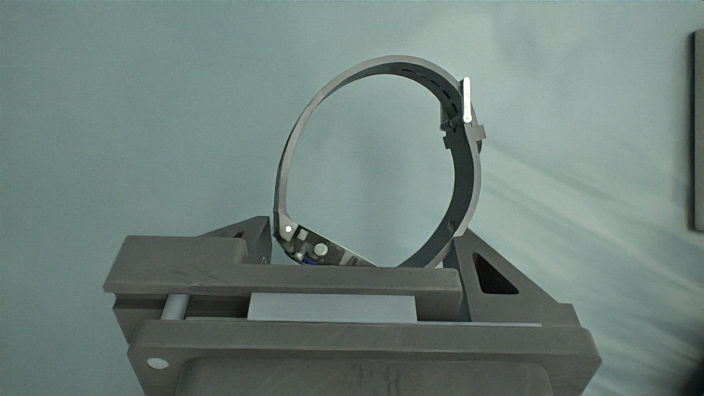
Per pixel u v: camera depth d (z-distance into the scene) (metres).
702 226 0.256
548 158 0.257
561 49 0.254
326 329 0.115
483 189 0.257
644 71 0.256
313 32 0.248
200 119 0.248
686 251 0.264
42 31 0.242
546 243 0.260
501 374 0.113
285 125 0.250
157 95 0.247
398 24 0.249
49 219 0.248
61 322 0.252
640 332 0.266
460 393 0.109
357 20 0.248
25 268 0.250
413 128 0.253
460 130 0.183
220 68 0.247
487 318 0.150
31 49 0.242
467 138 0.178
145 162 0.249
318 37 0.248
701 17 0.255
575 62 0.254
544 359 0.115
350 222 0.255
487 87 0.253
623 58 0.255
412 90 0.252
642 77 0.256
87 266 0.251
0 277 0.249
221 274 0.126
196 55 0.246
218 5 0.245
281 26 0.247
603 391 0.267
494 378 0.112
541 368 0.116
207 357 0.113
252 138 0.250
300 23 0.247
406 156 0.254
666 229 0.263
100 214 0.249
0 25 0.241
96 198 0.249
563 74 0.254
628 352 0.266
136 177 0.249
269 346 0.112
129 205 0.250
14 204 0.247
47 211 0.248
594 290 0.263
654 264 0.264
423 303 0.129
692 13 0.255
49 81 0.244
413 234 0.257
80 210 0.249
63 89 0.244
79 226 0.249
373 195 0.255
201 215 0.252
